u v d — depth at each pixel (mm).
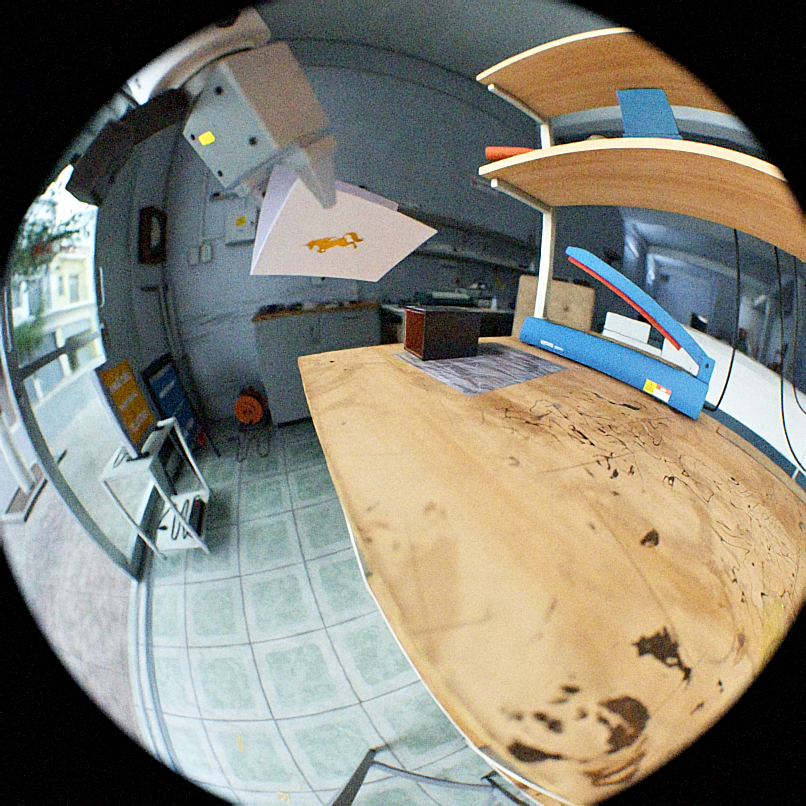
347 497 136
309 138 73
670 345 407
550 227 445
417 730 292
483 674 54
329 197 114
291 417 1638
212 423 1660
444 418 220
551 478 152
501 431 204
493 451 179
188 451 845
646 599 62
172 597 484
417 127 1279
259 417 1643
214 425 1637
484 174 330
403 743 246
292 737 198
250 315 1532
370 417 217
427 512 129
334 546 916
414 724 312
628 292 304
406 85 940
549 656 55
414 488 145
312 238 160
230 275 1317
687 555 73
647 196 189
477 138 1516
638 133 80
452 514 128
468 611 79
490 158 298
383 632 612
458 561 102
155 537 682
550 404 254
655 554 83
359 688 418
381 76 805
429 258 2018
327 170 95
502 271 2457
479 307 2035
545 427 211
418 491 143
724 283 2598
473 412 232
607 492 135
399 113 1137
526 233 2360
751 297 2234
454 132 1411
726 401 276
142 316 824
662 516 106
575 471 156
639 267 4539
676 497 117
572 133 1358
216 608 538
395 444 184
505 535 114
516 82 172
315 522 1015
